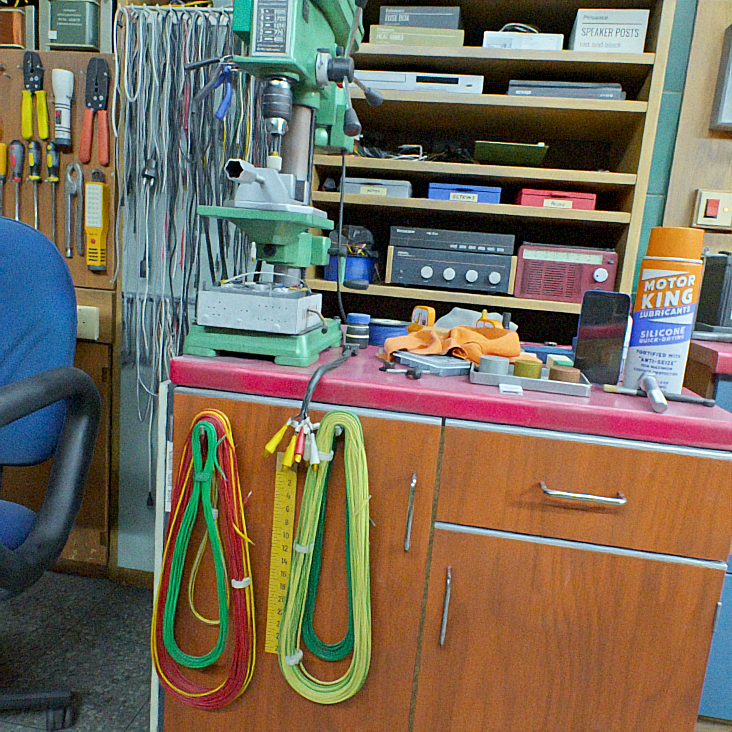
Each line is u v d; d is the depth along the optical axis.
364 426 0.863
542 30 1.625
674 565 0.826
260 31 0.909
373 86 1.484
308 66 0.969
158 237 1.579
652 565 0.830
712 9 1.623
